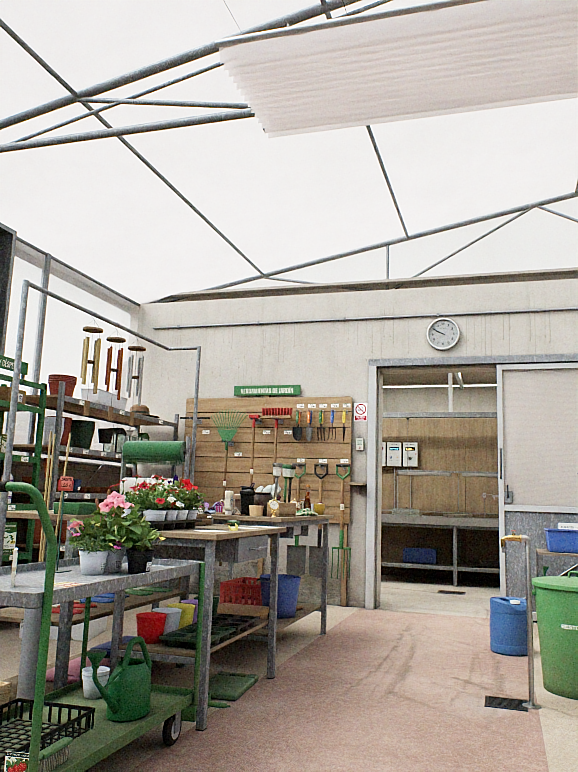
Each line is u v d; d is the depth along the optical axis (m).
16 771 1.806
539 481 5.944
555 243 6.377
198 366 4.155
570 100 4.920
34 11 3.417
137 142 4.622
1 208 5.169
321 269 7.028
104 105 4.203
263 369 6.926
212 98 4.300
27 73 3.826
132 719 2.445
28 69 3.798
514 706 3.331
